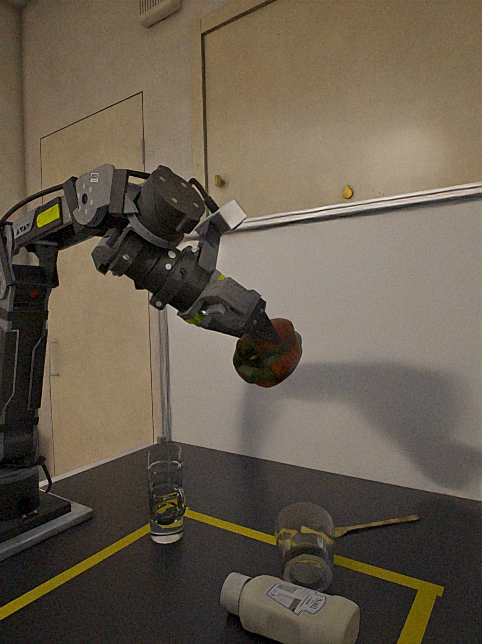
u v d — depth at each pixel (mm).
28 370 664
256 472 930
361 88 1041
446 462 790
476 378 756
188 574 573
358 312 869
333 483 860
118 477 920
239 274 1024
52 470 1923
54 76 1769
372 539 647
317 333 921
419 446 815
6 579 567
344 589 533
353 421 886
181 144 1384
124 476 925
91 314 1698
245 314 432
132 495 828
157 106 1437
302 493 818
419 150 973
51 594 535
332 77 1082
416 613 485
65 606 513
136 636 463
